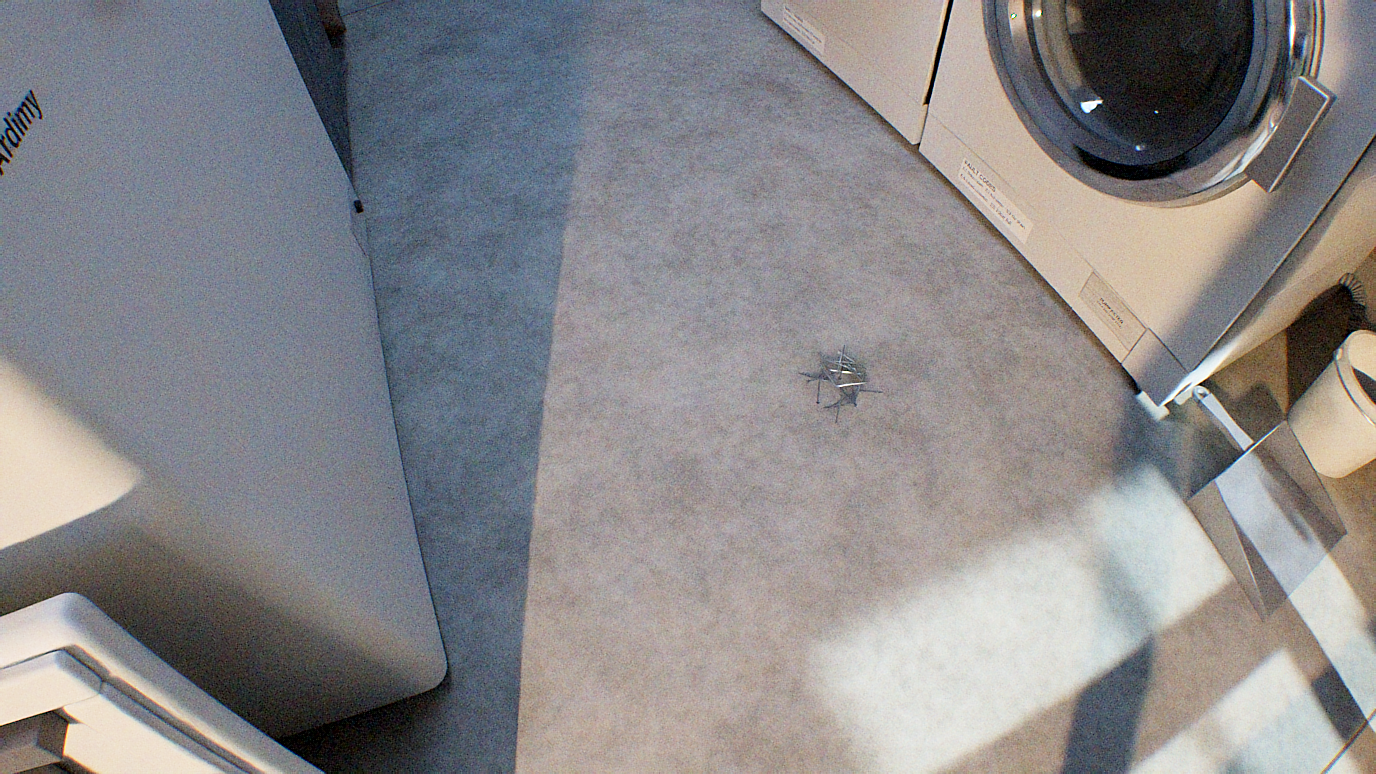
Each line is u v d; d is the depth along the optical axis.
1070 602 0.794
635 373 1.023
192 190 0.463
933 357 1.028
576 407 0.990
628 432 0.963
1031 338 1.047
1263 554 0.805
